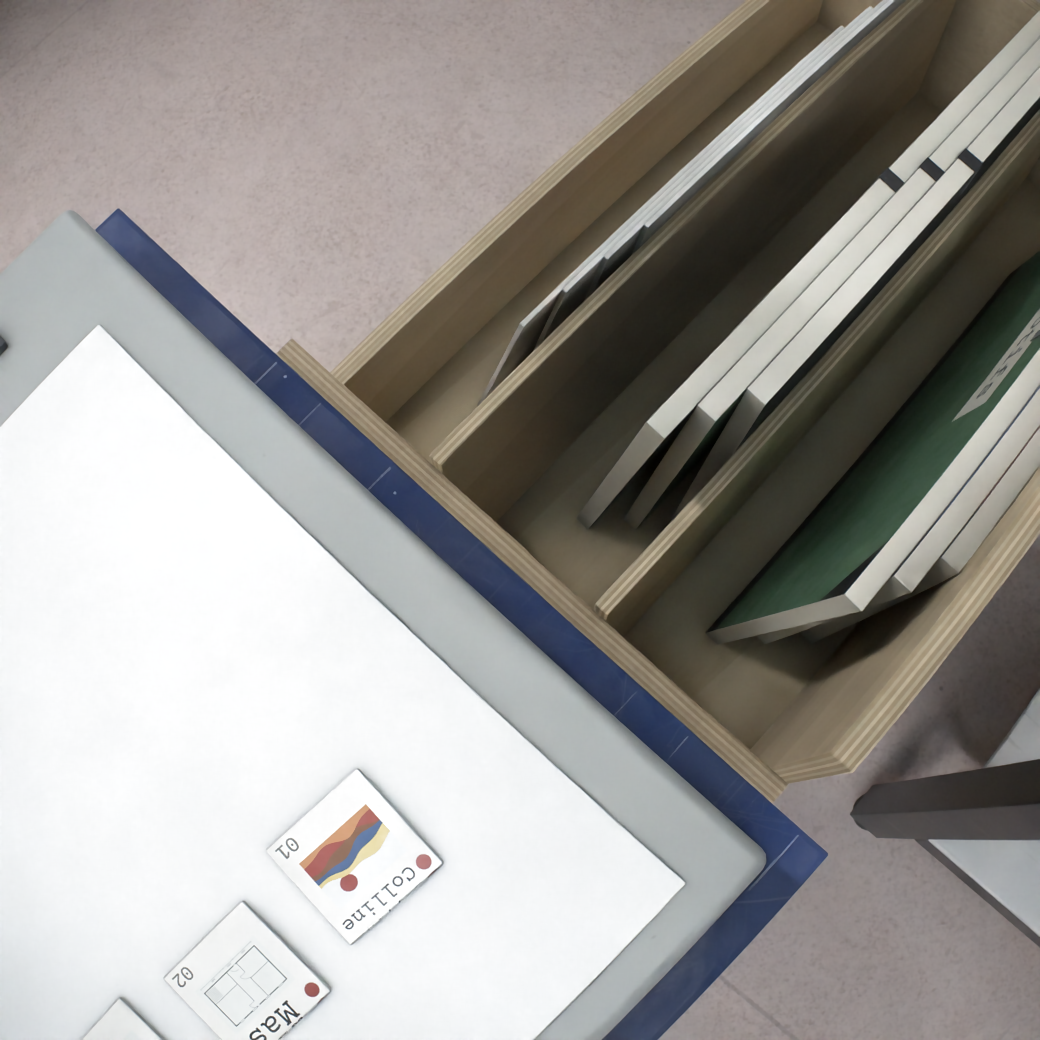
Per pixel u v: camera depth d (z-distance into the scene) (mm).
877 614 946
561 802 430
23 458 471
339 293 1555
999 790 877
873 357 1105
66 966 415
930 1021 1288
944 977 1303
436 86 1642
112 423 473
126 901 422
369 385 1007
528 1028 408
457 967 414
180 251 1582
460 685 442
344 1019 409
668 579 987
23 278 496
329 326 1543
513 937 417
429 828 428
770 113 850
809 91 893
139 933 418
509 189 1591
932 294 1127
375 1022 409
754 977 1314
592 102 1628
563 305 861
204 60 1674
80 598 454
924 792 1097
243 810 431
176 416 473
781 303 729
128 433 472
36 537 461
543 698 442
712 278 1062
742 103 1191
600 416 1100
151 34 1696
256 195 1601
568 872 423
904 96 1154
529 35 1664
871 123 1121
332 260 1569
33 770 436
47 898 422
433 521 536
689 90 1085
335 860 423
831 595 706
